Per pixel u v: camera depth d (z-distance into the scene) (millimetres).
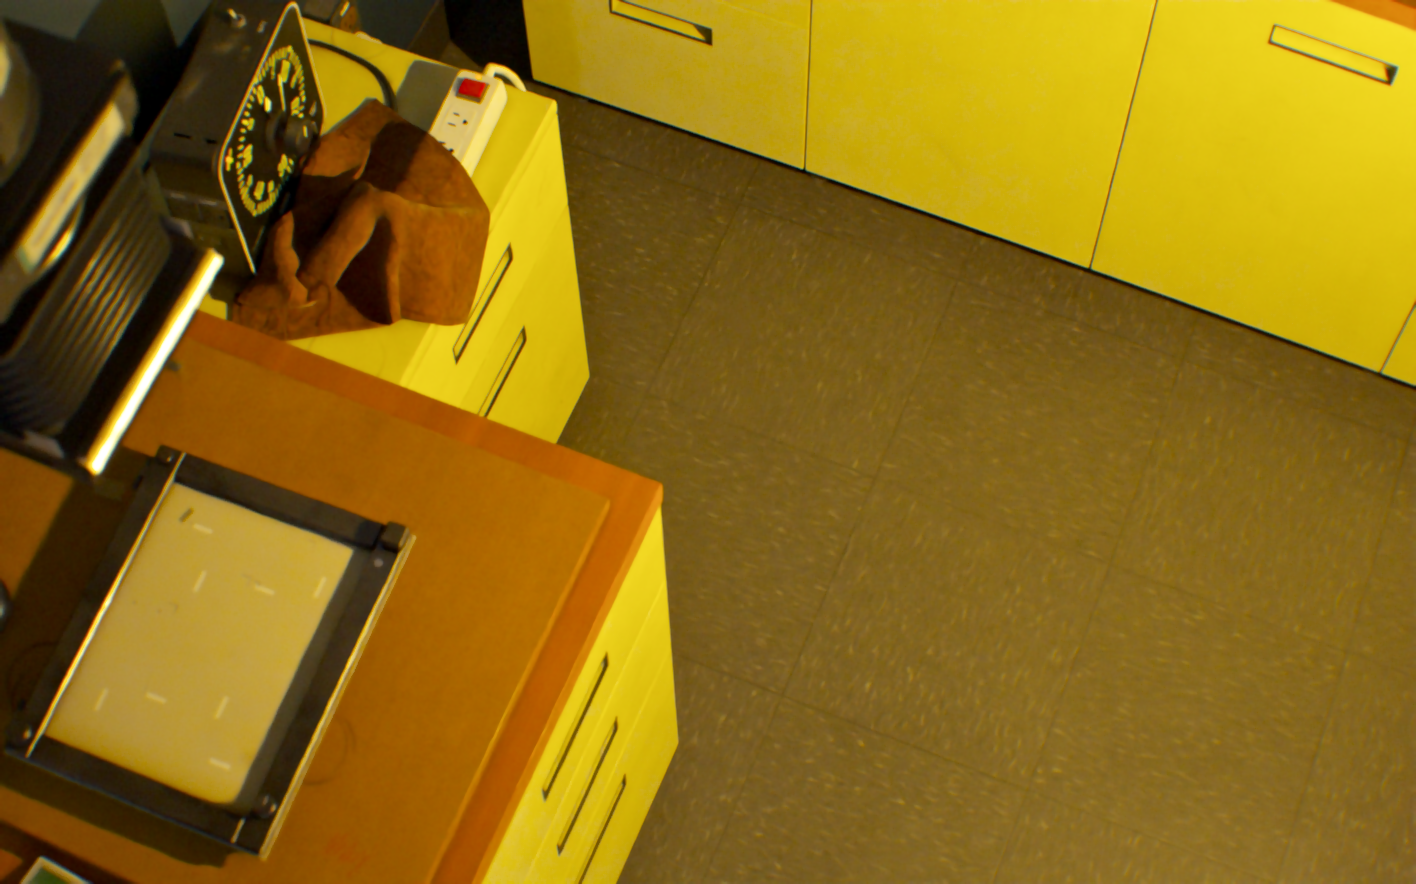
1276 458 2659
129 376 1311
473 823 1699
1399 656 2536
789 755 2497
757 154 2875
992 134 2517
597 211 2838
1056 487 2646
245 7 1984
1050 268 2788
